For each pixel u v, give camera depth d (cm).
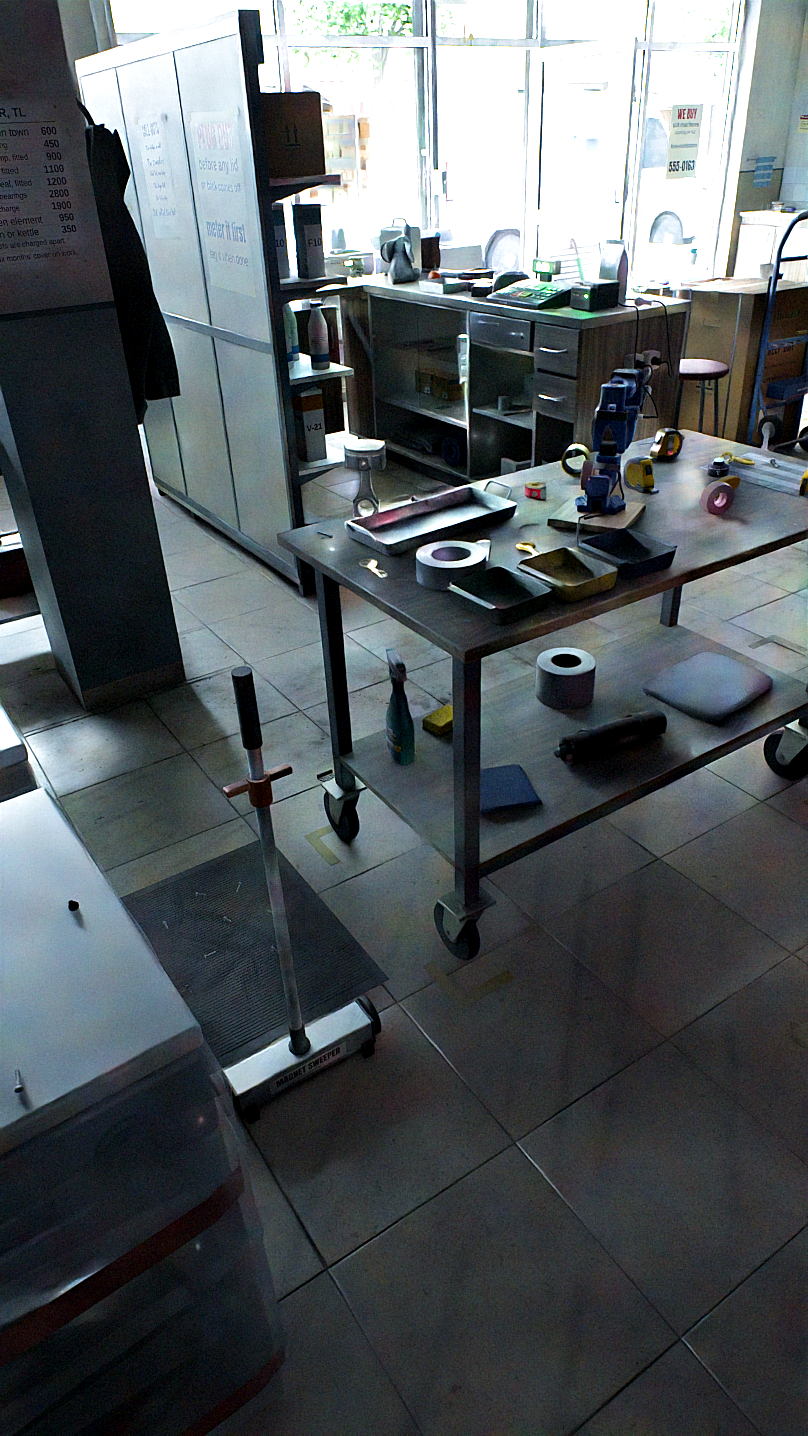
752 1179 161.5
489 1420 132.5
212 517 436.8
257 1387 117.3
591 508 198.5
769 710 235.8
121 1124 88.1
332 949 211.4
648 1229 154.9
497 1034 190.1
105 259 250.6
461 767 175.5
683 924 214.2
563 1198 160.1
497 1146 168.8
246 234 315.7
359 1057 186.7
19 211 234.3
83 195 241.0
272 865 153.0
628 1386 135.5
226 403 379.2
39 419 259.0
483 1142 169.6
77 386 260.8
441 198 1146.4
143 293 268.1
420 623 160.9
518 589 168.7
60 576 281.9
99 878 108.8
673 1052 184.6
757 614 348.9
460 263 684.4
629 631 341.2
